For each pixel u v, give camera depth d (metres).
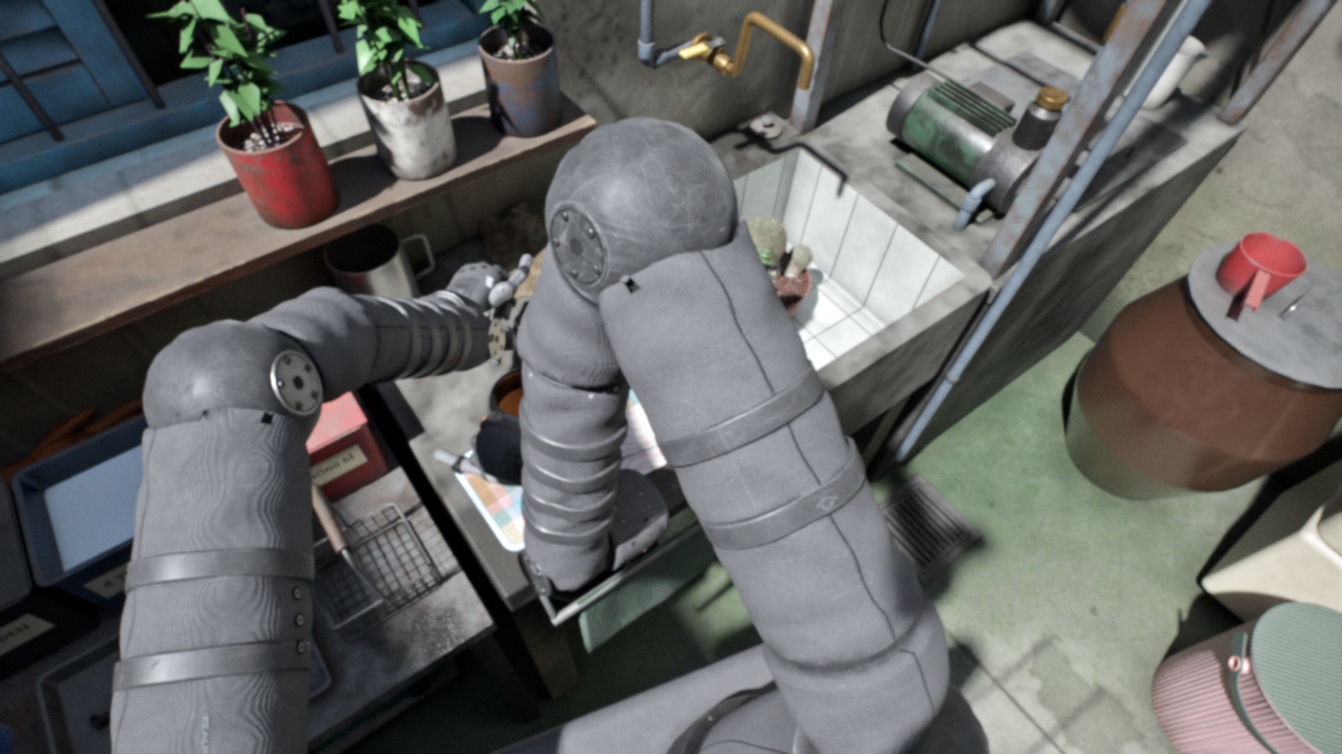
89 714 0.795
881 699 0.350
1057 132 1.008
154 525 0.365
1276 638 1.312
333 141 0.931
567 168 0.326
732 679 0.607
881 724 0.355
